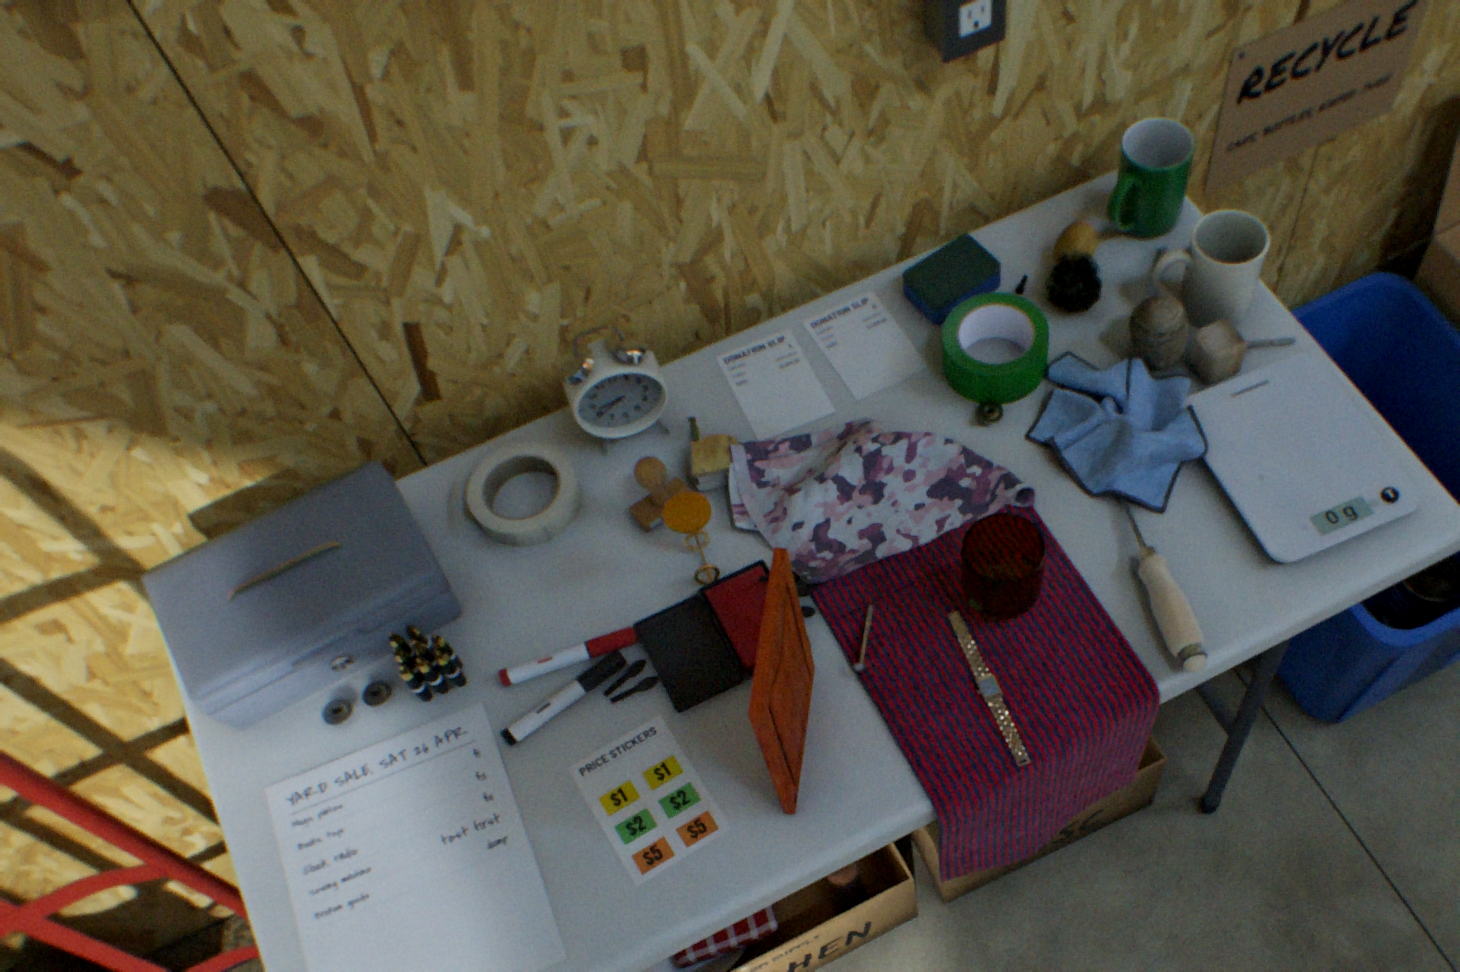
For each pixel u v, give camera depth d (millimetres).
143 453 1165
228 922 1886
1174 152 1346
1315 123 1583
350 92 989
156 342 1082
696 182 1213
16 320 1009
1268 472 1223
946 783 1118
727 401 1313
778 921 1846
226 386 1149
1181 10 1328
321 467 1277
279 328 1127
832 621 1192
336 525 1169
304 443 1243
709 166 1205
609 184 1168
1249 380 1271
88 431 1120
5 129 895
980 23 1161
